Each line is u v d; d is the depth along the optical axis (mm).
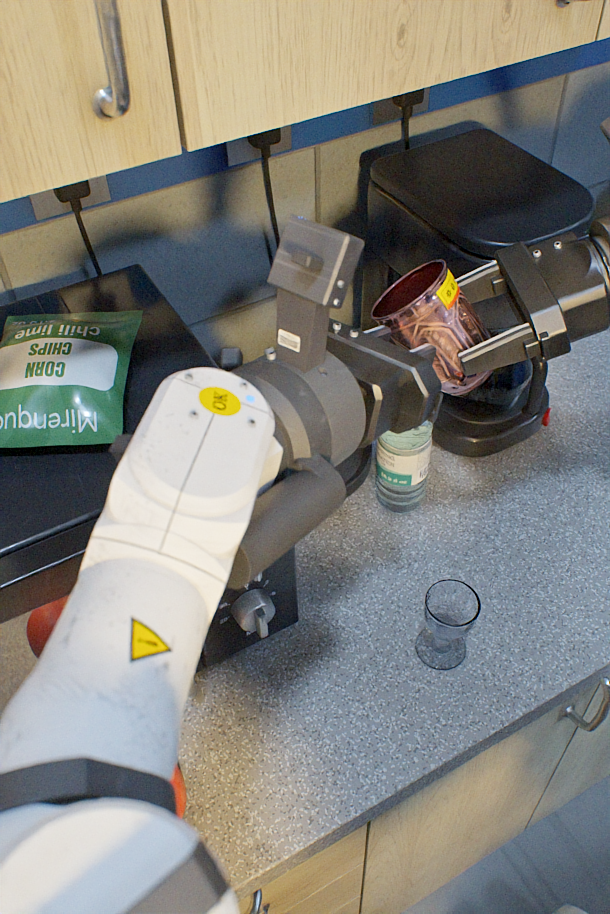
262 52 534
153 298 847
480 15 600
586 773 1395
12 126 485
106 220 919
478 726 799
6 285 909
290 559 779
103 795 272
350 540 961
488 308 881
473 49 616
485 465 1038
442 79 619
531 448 1057
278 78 551
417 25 579
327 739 794
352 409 508
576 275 639
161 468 371
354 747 787
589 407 1107
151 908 220
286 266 464
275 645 866
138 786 287
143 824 245
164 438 387
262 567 423
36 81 476
